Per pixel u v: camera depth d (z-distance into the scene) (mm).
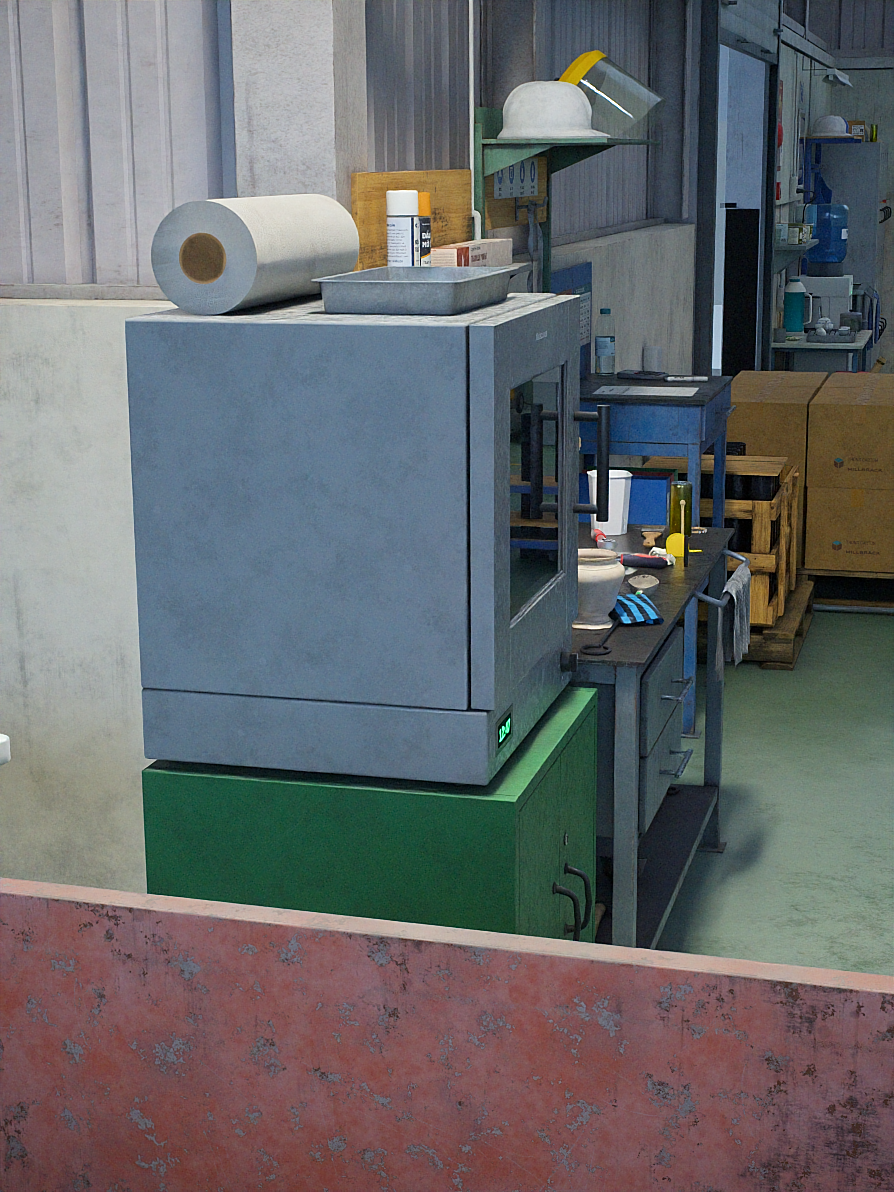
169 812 2996
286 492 2837
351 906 2949
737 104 10795
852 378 8096
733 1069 1525
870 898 4524
